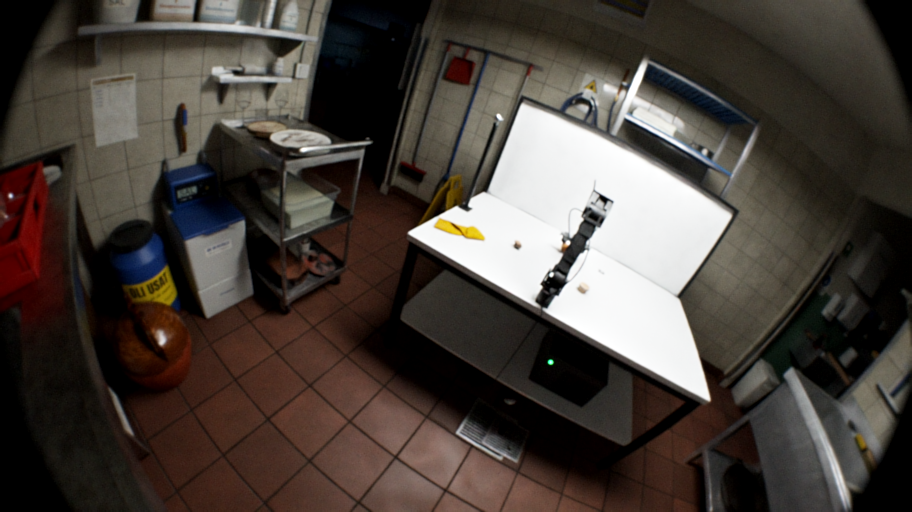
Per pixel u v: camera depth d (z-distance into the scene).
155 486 0.490
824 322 1.366
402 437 1.104
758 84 1.266
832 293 1.287
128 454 0.168
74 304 0.234
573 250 0.962
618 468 1.180
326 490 0.806
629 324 1.074
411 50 2.391
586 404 1.256
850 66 0.562
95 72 0.486
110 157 0.710
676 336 1.106
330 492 0.806
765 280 1.644
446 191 2.427
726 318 1.901
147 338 0.677
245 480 0.704
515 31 1.978
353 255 2.029
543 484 1.060
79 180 0.598
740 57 1.268
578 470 1.146
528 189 1.691
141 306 0.732
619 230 1.531
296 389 1.108
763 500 0.774
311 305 1.535
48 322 0.185
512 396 1.459
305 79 1.502
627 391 1.391
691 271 1.401
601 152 1.434
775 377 1.556
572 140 1.483
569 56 1.880
